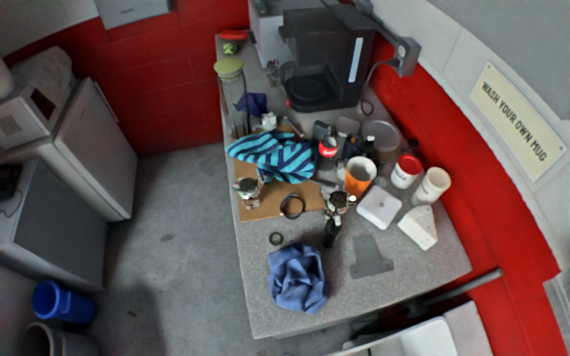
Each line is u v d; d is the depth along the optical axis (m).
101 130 1.437
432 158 0.752
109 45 1.245
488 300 0.552
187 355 1.243
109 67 1.353
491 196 0.533
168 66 1.466
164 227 1.691
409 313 0.914
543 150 0.368
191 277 1.503
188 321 1.354
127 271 1.512
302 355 1.249
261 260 0.658
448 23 0.544
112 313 1.353
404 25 0.724
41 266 0.997
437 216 0.709
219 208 1.770
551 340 0.337
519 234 0.453
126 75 1.431
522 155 0.423
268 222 0.718
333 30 0.702
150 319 1.349
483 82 0.489
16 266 0.957
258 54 1.159
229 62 0.685
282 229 0.705
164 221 1.717
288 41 0.810
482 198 0.565
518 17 0.158
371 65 1.003
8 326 0.845
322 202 0.744
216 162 1.991
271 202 0.748
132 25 1.198
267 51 1.053
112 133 1.584
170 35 1.311
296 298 0.561
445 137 0.674
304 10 0.791
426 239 0.626
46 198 1.055
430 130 0.736
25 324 0.967
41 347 0.949
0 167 0.930
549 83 0.149
